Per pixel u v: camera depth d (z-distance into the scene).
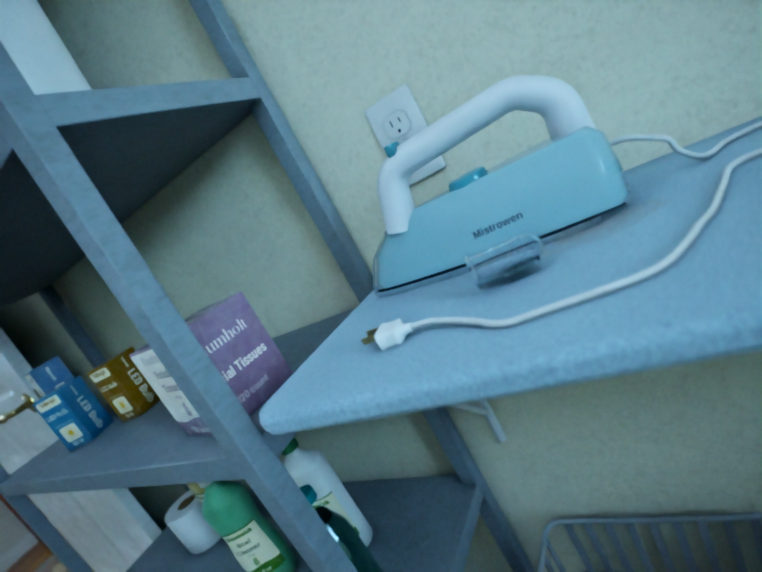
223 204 0.753
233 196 0.736
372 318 0.458
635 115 0.459
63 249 0.794
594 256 0.315
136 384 0.804
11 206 0.466
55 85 0.428
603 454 0.664
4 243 0.571
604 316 0.237
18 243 0.606
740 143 0.372
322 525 0.458
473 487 0.738
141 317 0.380
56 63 0.434
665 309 0.214
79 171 0.362
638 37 0.429
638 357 0.208
